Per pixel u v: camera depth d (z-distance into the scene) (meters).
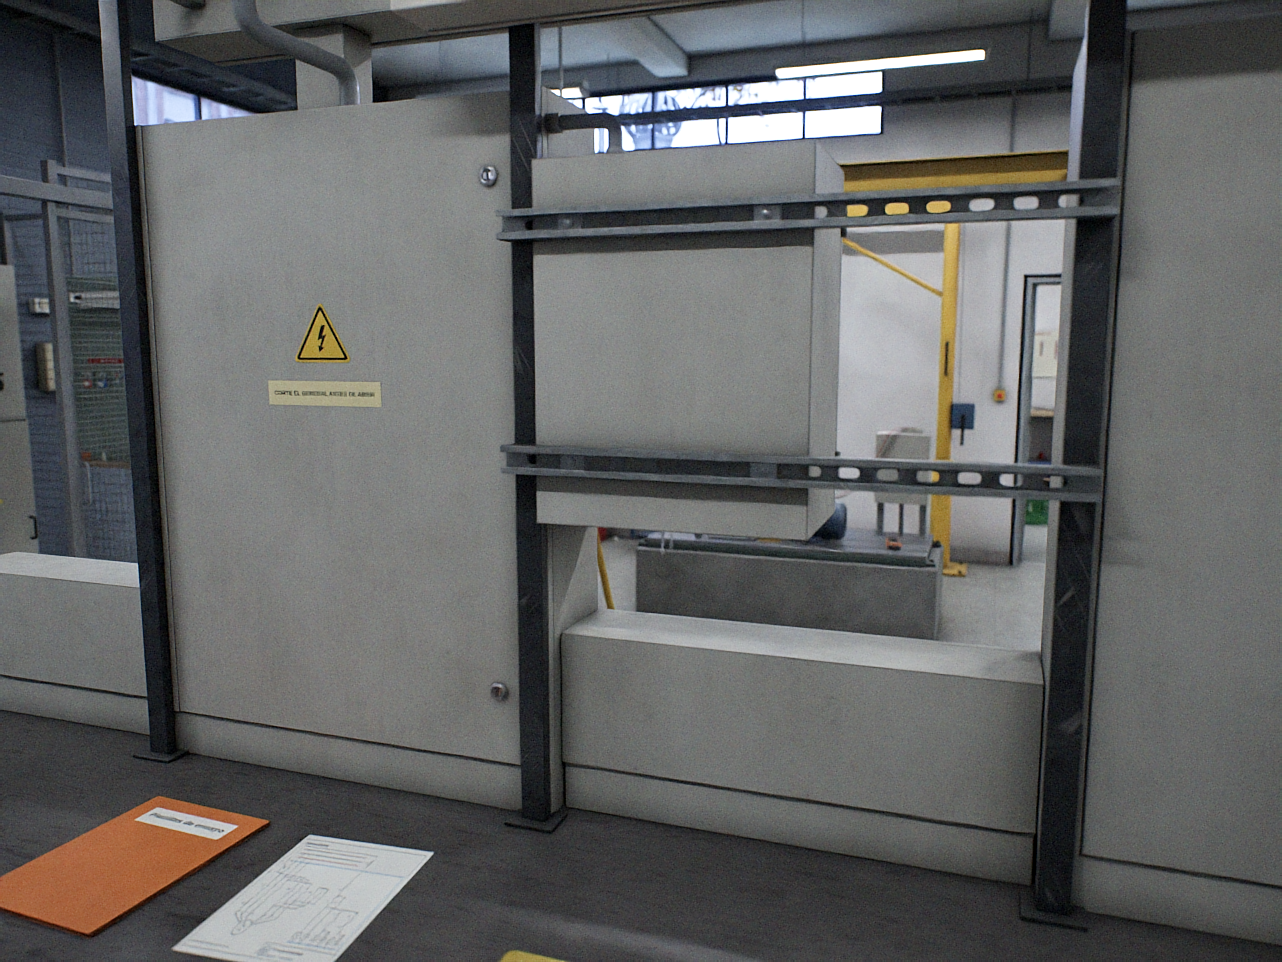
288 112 1.552
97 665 1.901
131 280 1.672
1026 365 6.949
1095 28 1.142
